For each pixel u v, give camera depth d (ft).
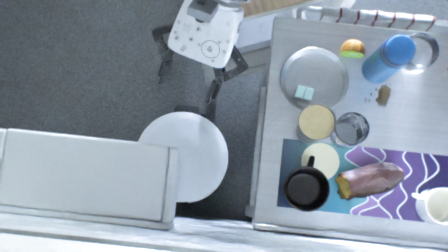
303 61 5.106
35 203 3.484
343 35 5.144
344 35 5.144
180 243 2.543
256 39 7.212
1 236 2.235
